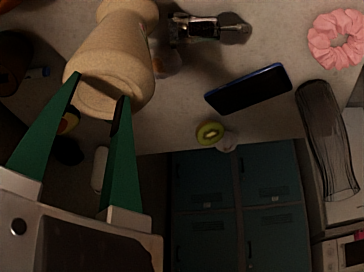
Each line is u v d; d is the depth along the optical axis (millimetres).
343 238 1286
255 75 376
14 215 67
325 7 249
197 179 1713
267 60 355
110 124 516
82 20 283
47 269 51
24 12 250
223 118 500
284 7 263
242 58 355
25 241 66
